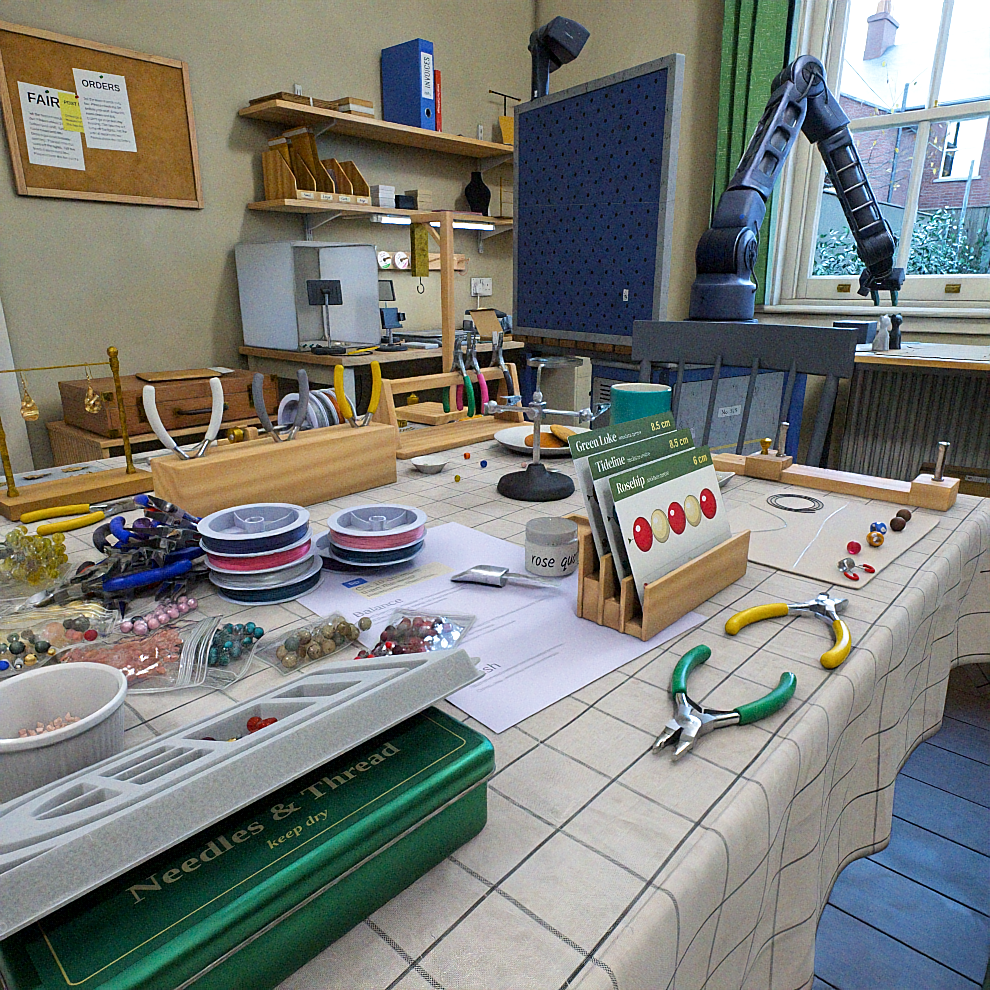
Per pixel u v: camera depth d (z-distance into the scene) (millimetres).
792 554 649
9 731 376
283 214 2749
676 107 1485
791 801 398
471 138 3045
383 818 275
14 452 2226
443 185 3304
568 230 1803
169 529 570
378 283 2791
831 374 1214
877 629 517
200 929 228
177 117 2393
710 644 495
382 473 869
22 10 2054
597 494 505
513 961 267
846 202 2060
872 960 1107
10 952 222
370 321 2731
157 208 2413
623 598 499
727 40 2793
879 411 2807
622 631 506
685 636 506
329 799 284
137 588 570
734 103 2805
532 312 1977
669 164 1512
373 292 2683
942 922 1173
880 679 518
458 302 3515
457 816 310
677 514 554
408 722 332
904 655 548
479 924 282
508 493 821
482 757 311
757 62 2731
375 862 279
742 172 1951
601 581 509
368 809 278
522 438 1091
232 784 260
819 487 856
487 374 1157
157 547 568
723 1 2948
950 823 1382
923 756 1573
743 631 514
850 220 2114
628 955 270
